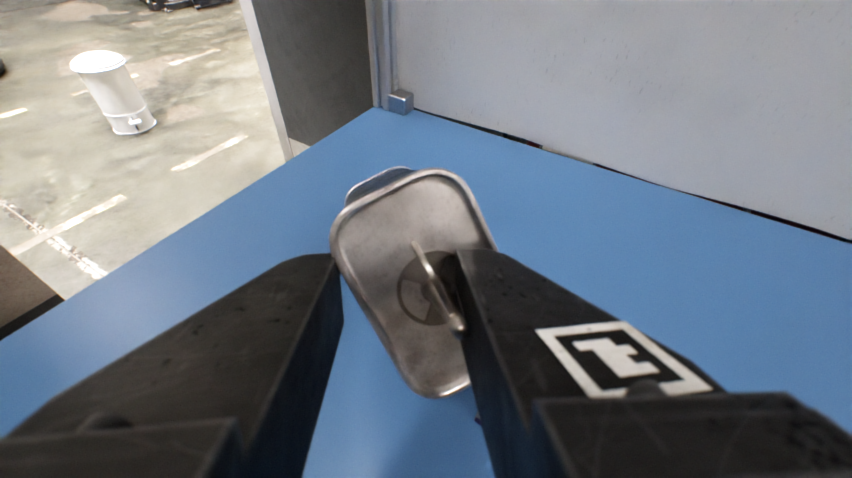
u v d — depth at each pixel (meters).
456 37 0.490
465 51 0.496
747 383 0.287
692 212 0.432
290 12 1.105
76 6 3.264
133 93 1.797
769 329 0.323
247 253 0.360
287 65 1.247
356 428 0.253
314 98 1.275
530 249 0.379
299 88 1.285
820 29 0.324
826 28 0.322
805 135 0.375
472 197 0.114
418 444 0.247
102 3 3.361
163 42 2.765
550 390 0.058
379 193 0.109
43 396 0.261
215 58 2.597
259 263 0.352
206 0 3.343
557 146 0.513
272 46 1.230
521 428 0.053
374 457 0.241
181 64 2.498
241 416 0.053
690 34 0.369
